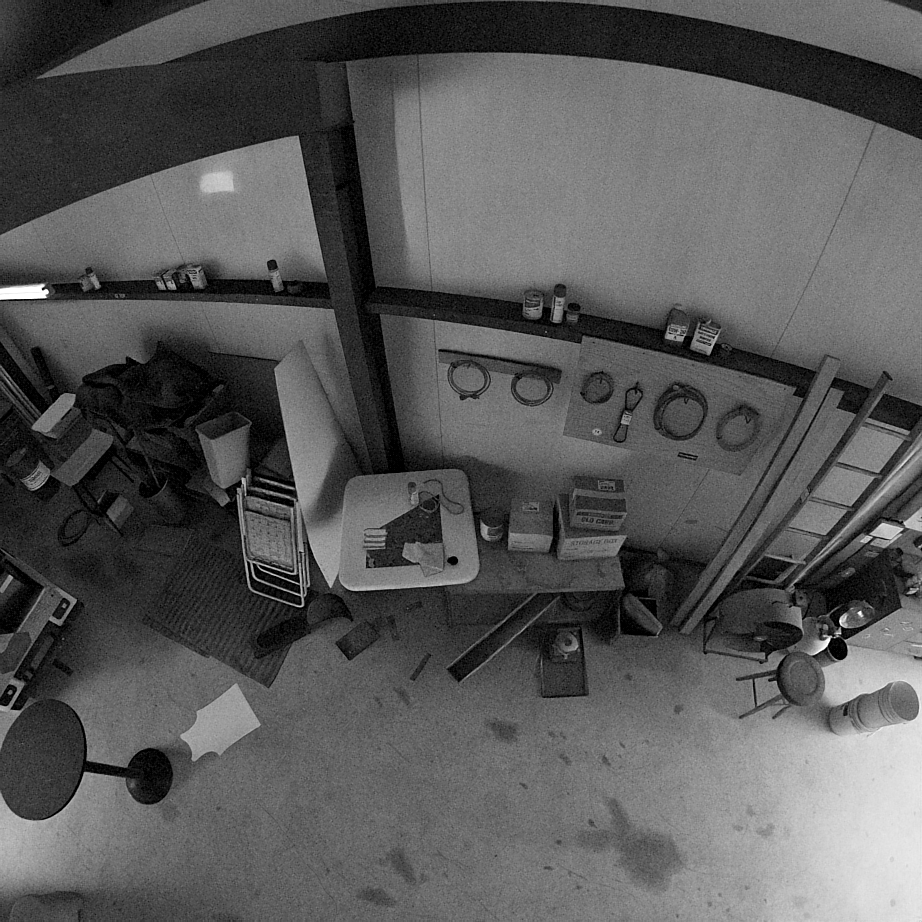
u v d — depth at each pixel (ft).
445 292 7.945
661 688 9.874
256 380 11.253
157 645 10.574
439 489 10.685
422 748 9.216
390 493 10.622
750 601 8.998
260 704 9.757
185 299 8.858
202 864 7.160
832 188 4.375
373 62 4.963
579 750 9.069
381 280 8.089
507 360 8.739
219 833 7.667
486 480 11.908
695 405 7.254
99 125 2.390
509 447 10.643
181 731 9.136
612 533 8.947
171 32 3.162
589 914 6.698
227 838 7.616
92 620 10.896
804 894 6.242
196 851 7.332
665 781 8.419
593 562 9.611
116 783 8.069
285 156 6.419
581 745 9.141
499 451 10.862
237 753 8.927
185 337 10.916
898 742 7.999
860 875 6.204
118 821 7.485
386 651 10.760
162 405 9.815
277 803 8.250
